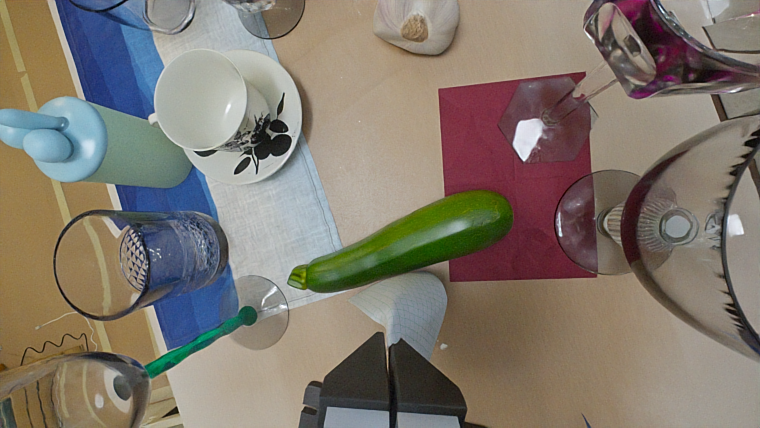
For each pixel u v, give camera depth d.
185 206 0.325
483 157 0.283
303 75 0.306
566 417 0.278
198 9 0.318
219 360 0.325
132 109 0.331
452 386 0.128
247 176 0.296
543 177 0.276
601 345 0.273
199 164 0.300
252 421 0.321
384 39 0.270
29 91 1.294
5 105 1.314
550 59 0.274
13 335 1.334
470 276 0.287
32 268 1.312
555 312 0.278
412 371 0.136
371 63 0.296
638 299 0.268
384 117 0.296
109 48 0.334
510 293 0.283
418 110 0.291
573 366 0.277
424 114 0.290
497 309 0.285
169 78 0.254
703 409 0.263
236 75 0.273
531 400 0.282
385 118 0.295
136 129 0.264
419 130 0.291
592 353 0.274
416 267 0.262
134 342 1.252
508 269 0.282
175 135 0.255
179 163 0.306
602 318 0.273
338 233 0.304
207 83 0.280
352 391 0.116
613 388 0.272
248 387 0.321
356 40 0.298
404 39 0.262
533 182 0.277
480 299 0.287
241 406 0.323
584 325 0.275
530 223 0.278
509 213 0.239
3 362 1.344
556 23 0.273
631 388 0.270
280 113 0.299
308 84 0.305
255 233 0.315
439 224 0.242
